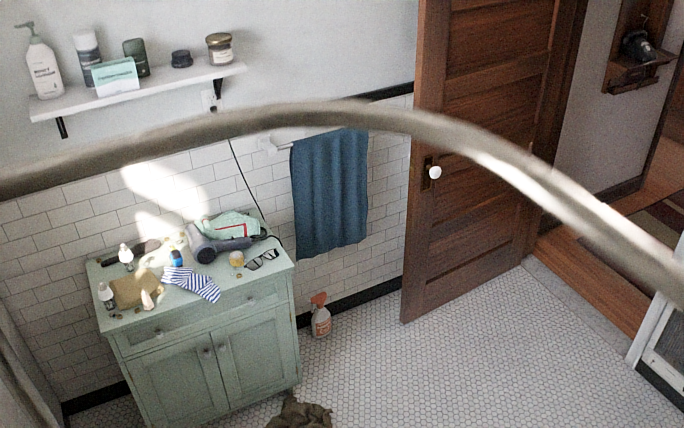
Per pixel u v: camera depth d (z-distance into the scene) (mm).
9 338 1857
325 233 2406
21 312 1989
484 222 2753
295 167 2147
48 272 1961
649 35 3010
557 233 3393
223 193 2159
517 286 3032
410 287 2667
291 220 2399
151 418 2071
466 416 2391
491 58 2185
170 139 330
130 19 1658
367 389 2514
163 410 2085
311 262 2593
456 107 2220
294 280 2603
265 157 2165
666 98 3353
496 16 2082
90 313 2146
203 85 1894
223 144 2045
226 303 1951
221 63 1747
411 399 2468
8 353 320
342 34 2048
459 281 2886
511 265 3107
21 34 1524
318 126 358
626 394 2449
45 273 1957
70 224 1908
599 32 2725
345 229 2467
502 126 2443
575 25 2393
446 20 1943
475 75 2166
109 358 2314
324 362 2639
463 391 2496
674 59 2946
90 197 1894
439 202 2473
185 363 2012
